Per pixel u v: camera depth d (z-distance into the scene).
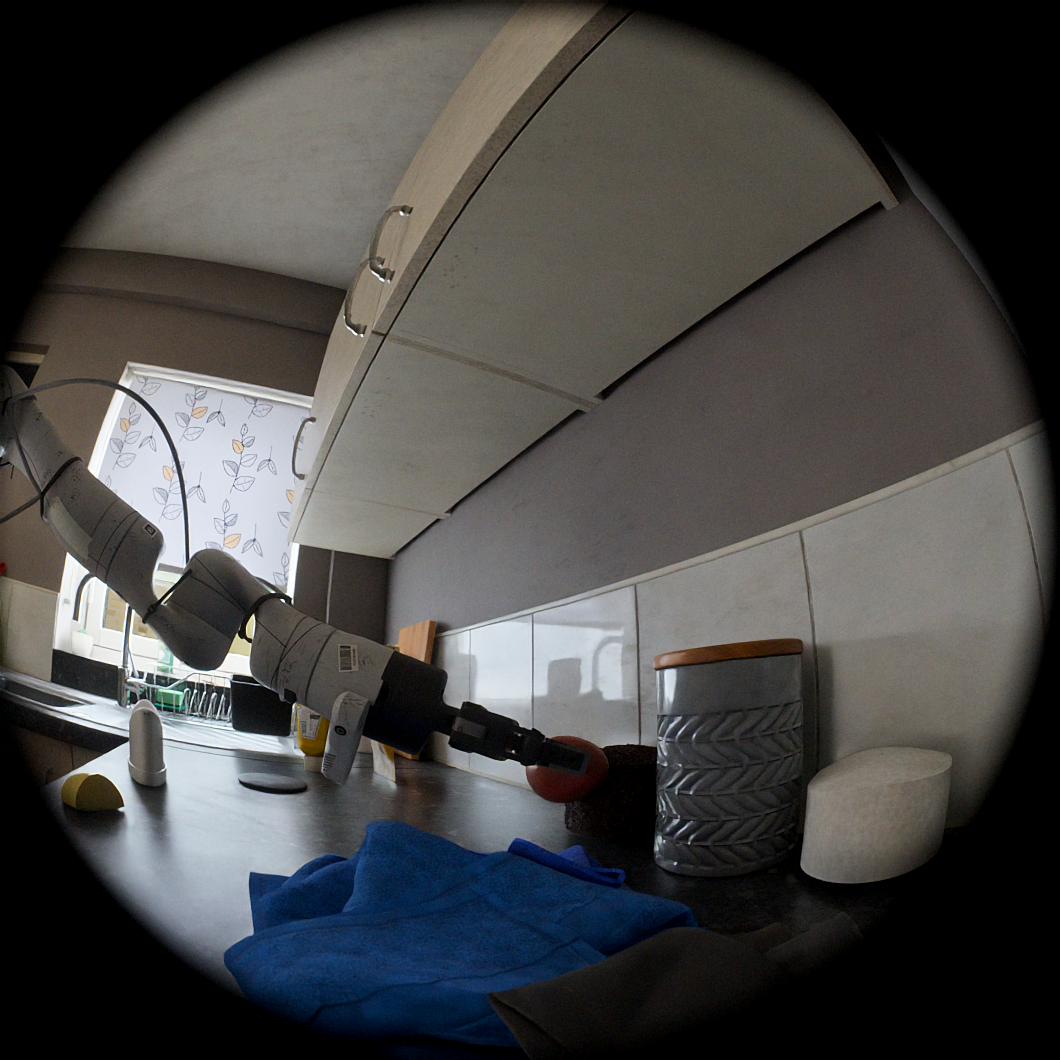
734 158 0.276
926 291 0.253
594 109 0.253
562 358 0.565
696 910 0.195
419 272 0.428
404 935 0.132
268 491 1.375
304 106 0.838
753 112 0.226
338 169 1.095
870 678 0.279
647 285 0.441
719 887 0.221
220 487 1.294
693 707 0.290
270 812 0.372
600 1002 0.088
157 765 0.354
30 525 0.872
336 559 1.362
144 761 0.338
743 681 0.276
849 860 0.165
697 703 0.288
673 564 0.488
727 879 0.232
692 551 0.478
